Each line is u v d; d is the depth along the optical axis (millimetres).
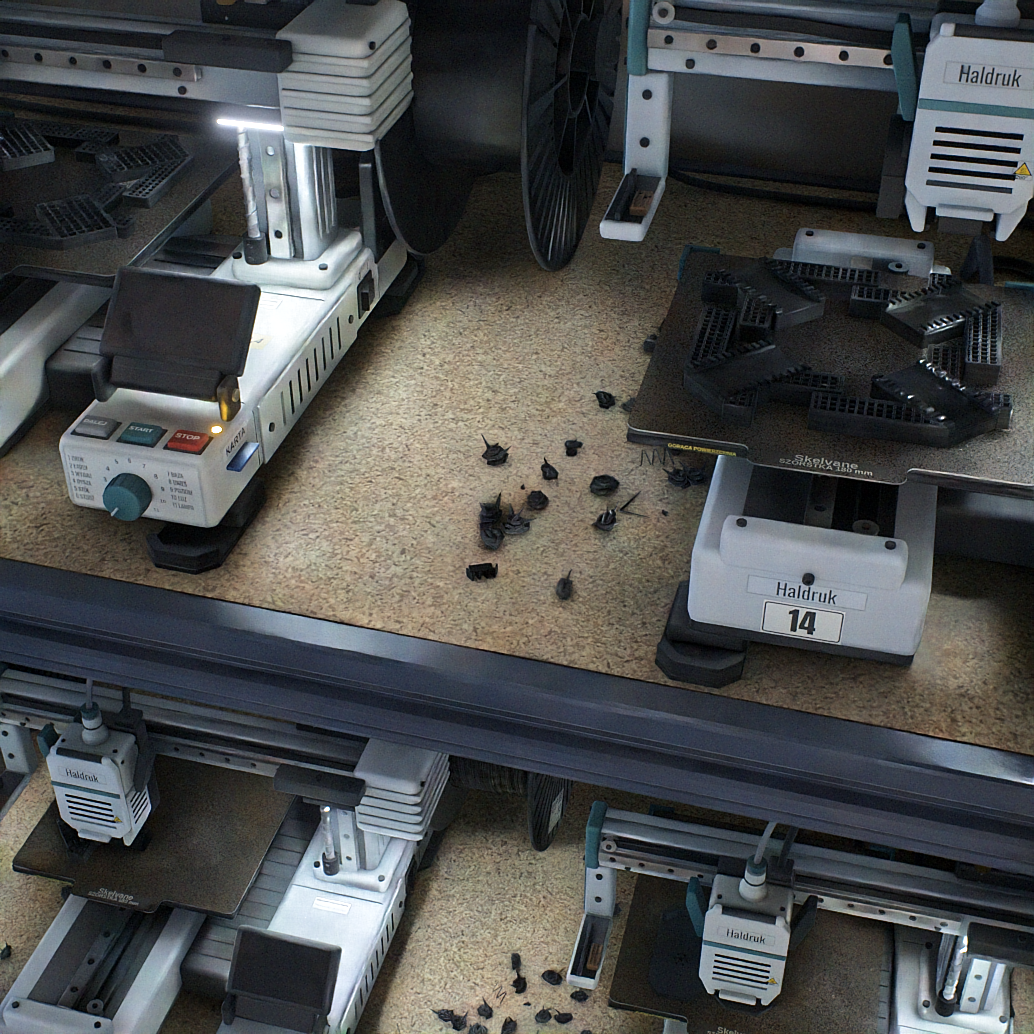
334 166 1147
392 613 736
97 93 1270
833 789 683
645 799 1344
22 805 1338
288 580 756
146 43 793
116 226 854
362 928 1164
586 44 912
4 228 852
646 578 757
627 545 779
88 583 751
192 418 773
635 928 1120
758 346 738
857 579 662
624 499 811
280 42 742
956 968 1057
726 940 979
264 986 1085
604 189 1123
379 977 1194
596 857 1053
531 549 776
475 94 890
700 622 701
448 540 782
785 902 975
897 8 689
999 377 738
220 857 1174
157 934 1150
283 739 1095
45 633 769
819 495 694
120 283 784
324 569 763
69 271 827
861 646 684
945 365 726
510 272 1018
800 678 699
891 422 688
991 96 632
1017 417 709
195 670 749
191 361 770
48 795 1347
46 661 771
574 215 992
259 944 1089
